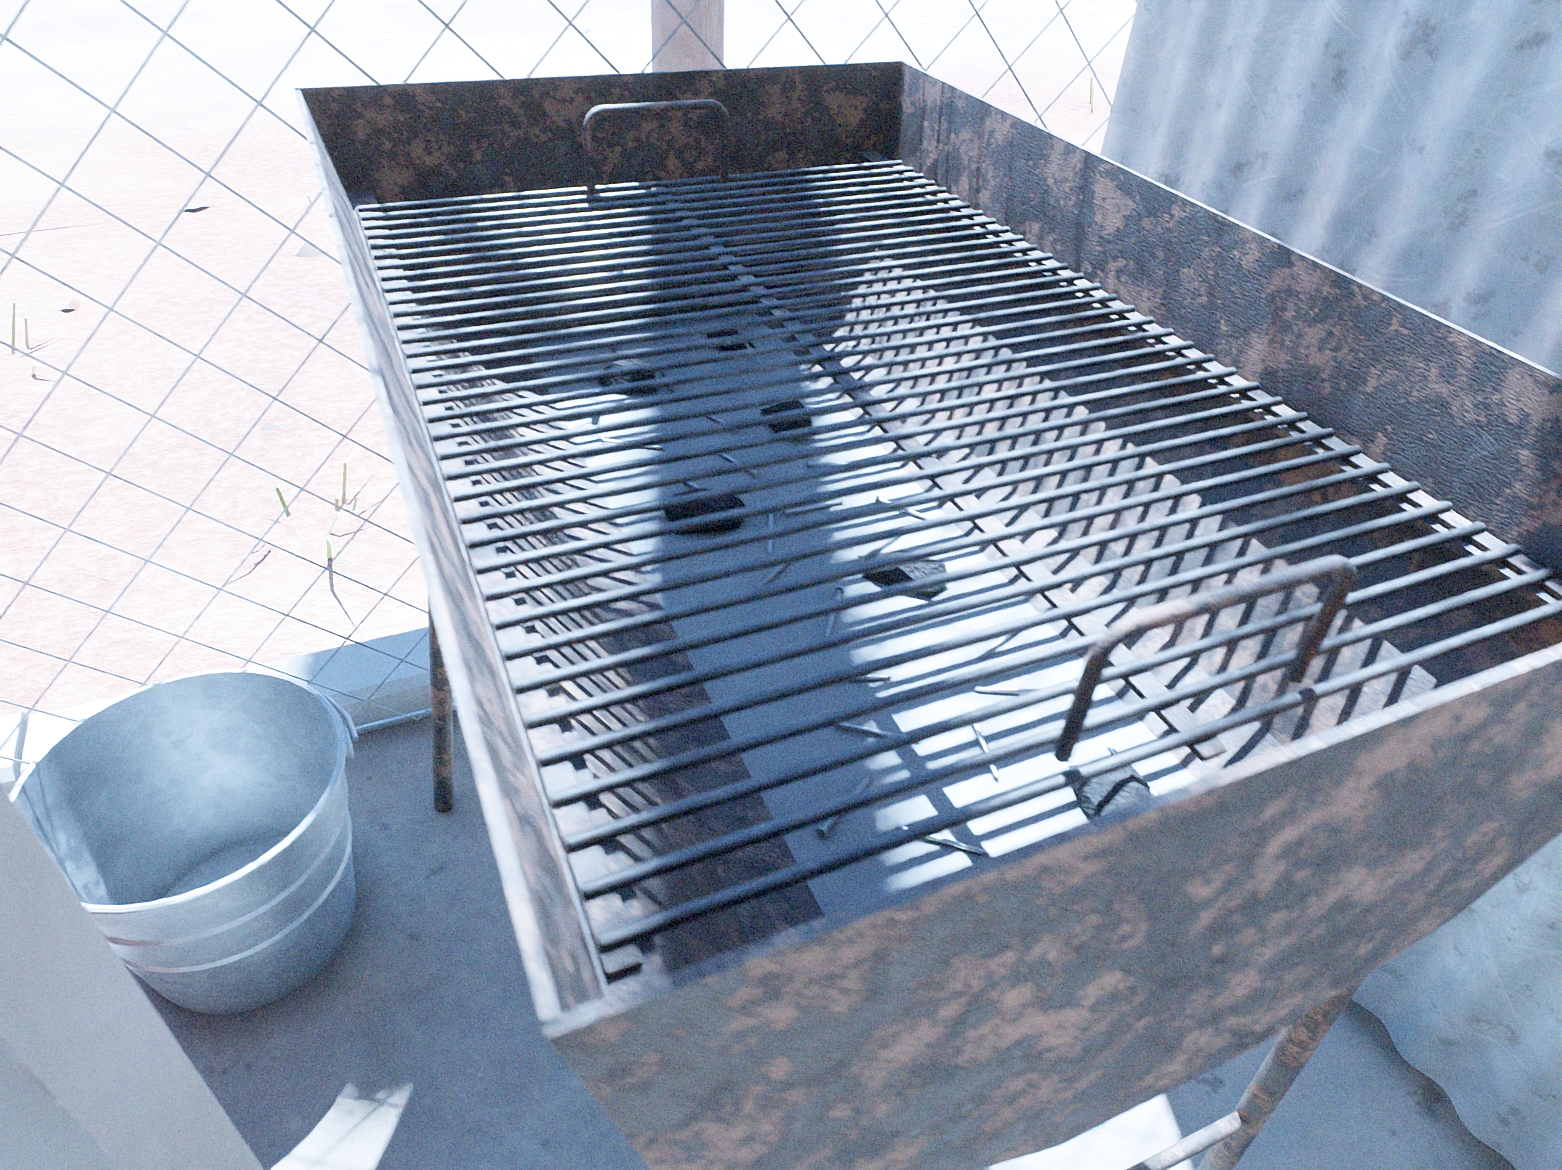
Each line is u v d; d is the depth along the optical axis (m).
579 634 0.420
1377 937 0.459
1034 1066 0.367
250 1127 0.956
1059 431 0.754
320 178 0.619
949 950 0.273
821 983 0.253
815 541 0.741
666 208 0.821
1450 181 0.800
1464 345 0.530
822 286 0.715
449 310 0.658
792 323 0.671
